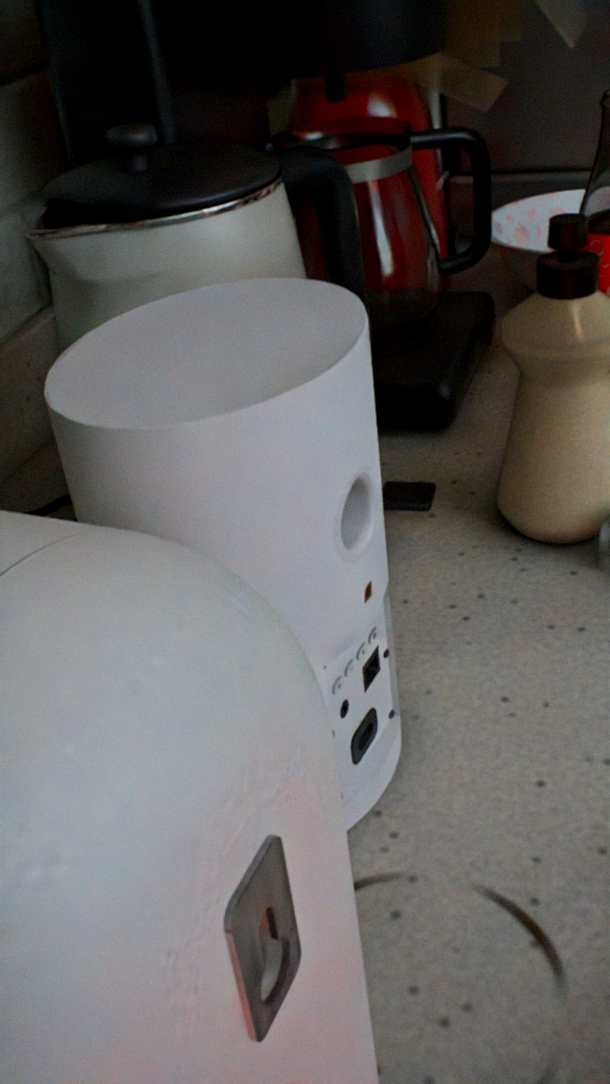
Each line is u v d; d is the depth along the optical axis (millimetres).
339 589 380
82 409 335
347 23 612
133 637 134
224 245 484
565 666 509
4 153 723
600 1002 362
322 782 166
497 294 932
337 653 392
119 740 125
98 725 125
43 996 115
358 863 424
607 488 577
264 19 619
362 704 437
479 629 540
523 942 385
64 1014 117
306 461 345
